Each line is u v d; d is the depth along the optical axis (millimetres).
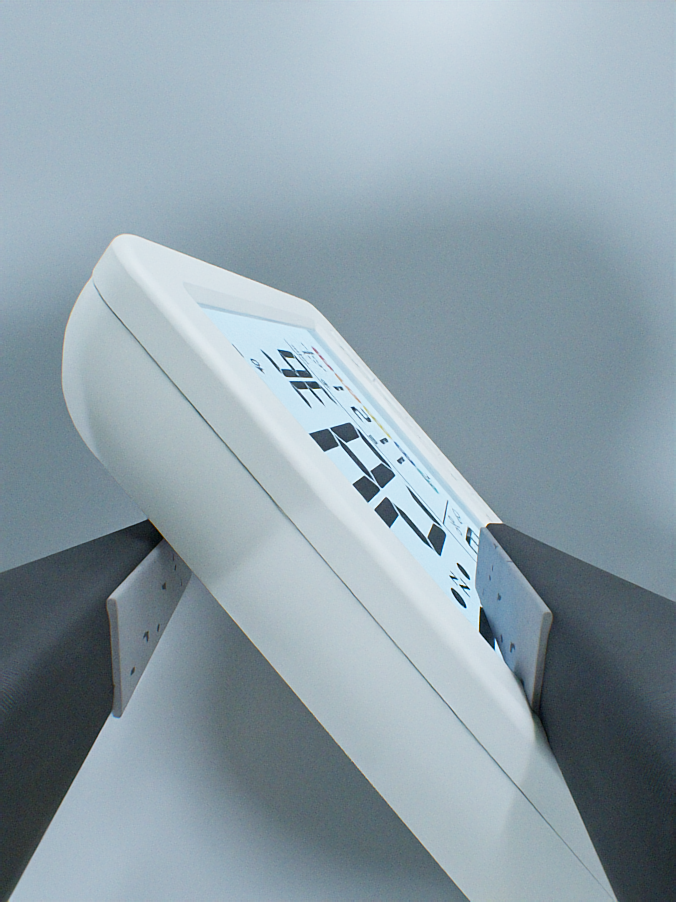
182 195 187
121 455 88
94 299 82
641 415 187
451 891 175
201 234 186
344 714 86
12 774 54
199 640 178
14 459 179
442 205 190
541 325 188
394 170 190
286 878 174
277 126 190
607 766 60
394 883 175
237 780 175
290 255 187
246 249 187
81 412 88
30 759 57
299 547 80
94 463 180
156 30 191
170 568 100
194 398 80
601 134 194
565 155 193
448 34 194
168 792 174
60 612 70
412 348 186
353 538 77
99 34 190
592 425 187
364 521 79
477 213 190
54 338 182
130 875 172
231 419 79
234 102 190
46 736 60
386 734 83
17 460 180
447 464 169
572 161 193
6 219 185
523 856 80
